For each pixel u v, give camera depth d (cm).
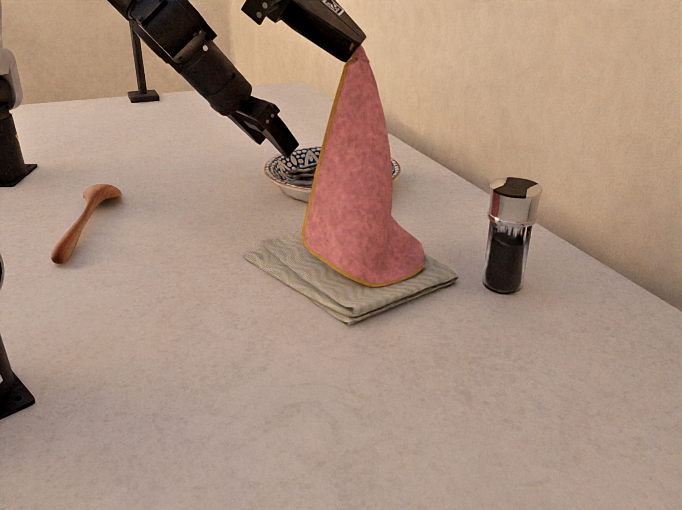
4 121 91.2
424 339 59.6
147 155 105.7
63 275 69.6
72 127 119.6
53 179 95.4
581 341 59.5
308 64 181.0
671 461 46.2
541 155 89.4
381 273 67.3
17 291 66.6
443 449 47.1
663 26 67.1
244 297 65.9
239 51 263.8
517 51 90.8
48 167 100.1
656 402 52.0
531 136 90.8
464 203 88.7
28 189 91.8
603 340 59.7
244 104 82.7
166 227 80.8
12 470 44.9
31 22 241.2
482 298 66.2
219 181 95.4
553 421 49.9
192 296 66.0
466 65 103.9
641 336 60.3
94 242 76.9
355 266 65.4
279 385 53.4
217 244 76.7
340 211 65.3
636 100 72.0
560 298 66.3
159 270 70.9
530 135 91.0
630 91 72.6
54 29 244.9
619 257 78.3
